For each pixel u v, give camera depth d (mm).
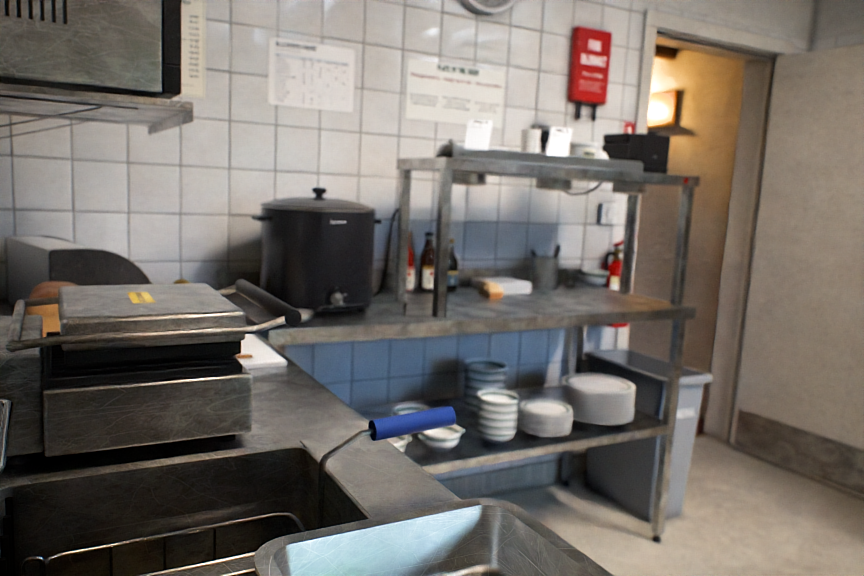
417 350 2690
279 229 1935
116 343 908
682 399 2717
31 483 791
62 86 1186
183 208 2201
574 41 2797
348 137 2426
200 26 2142
